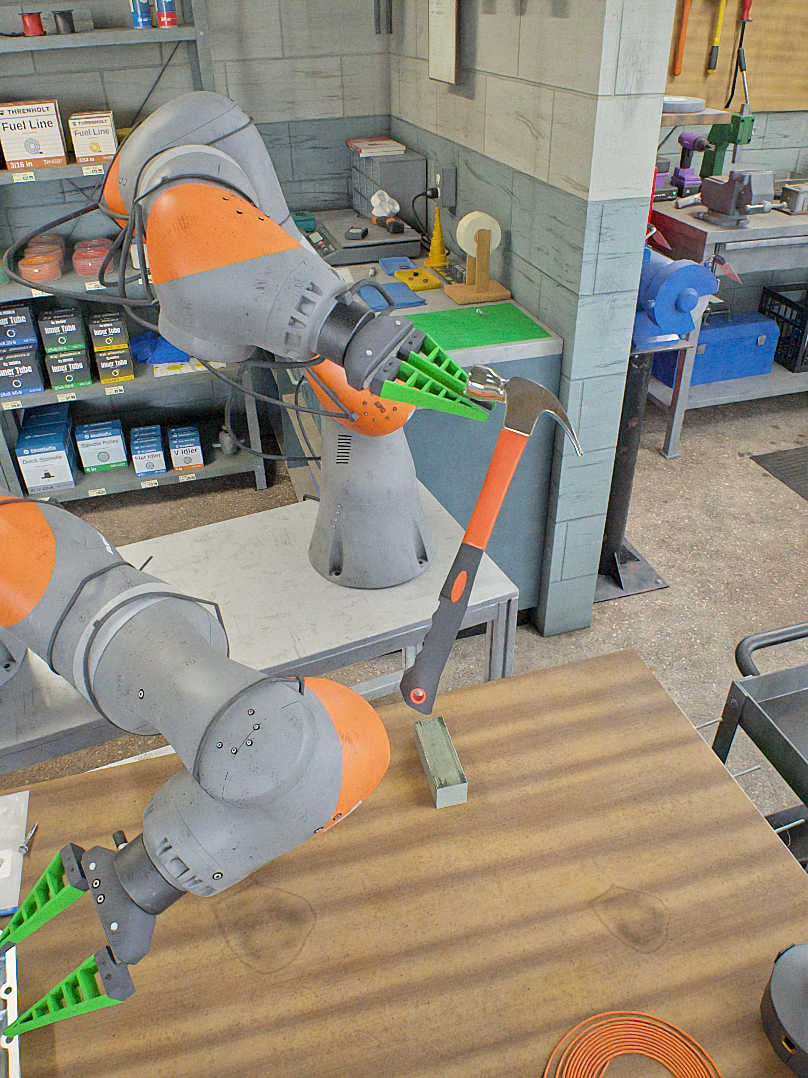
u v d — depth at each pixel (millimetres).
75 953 758
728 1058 669
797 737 1011
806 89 3265
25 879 824
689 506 2939
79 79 2567
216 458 3060
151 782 926
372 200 2576
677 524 2844
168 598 752
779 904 784
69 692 1242
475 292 2119
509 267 2129
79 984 632
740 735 2049
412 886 813
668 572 2618
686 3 2913
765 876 810
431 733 935
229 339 796
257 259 745
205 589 1449
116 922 627
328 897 805
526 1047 683
